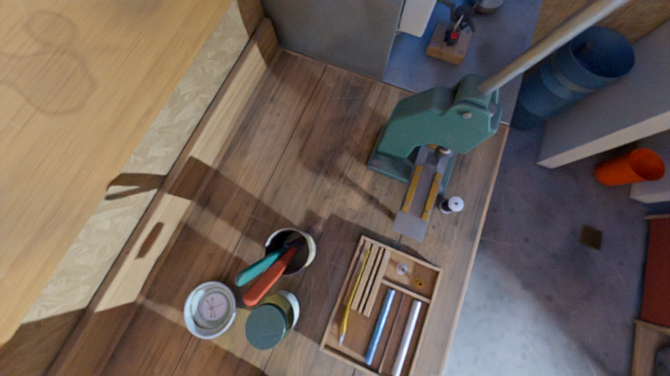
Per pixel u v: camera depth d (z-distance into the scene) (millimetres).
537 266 1272
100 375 392
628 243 1296
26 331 290
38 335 305
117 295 378
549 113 1274
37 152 225
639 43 1056
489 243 1304
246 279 264
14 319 258
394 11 367
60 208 260
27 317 286
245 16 435
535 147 1436
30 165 224
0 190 211
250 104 512
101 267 353
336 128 495
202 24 338
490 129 270
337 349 393
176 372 392
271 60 538
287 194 463
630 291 1238
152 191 388
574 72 1039
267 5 456
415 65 531
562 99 1160
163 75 312
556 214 1338
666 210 1337
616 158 1294
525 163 1412
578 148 1169
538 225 1324
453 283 420
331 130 494
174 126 380
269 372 391
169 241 444
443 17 562
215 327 396
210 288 411
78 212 278
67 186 258
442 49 512
